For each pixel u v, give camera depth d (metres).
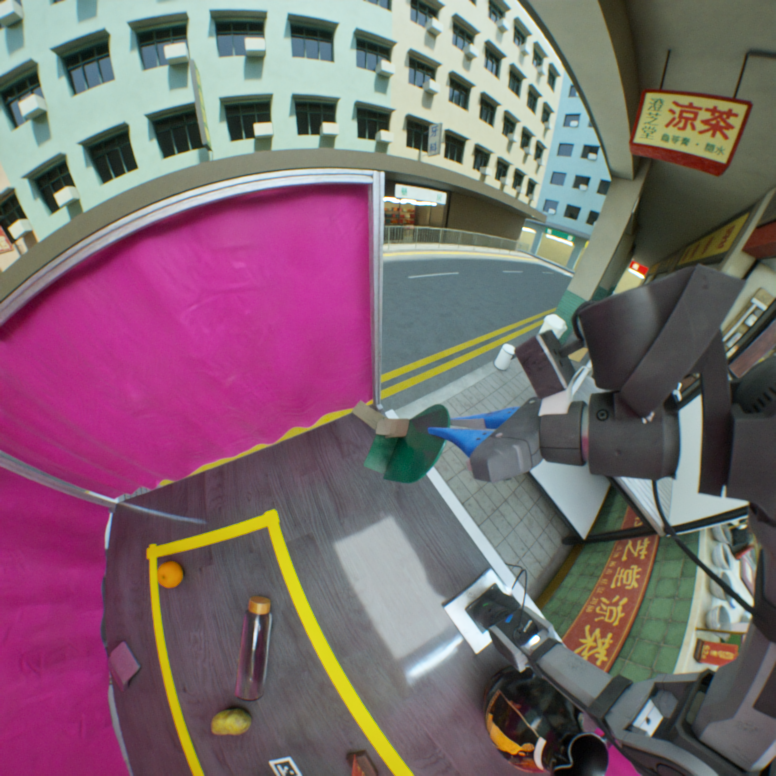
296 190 0.202
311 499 0.443
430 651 0.184
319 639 0.202
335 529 0.393
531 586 0.652
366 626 0.232
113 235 0.084
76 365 0.126
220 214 0.169
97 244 0.075
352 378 0.550
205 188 0.122
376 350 0.470
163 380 0.261
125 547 0.213
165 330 0.219
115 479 0.280
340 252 0.304
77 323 0.105
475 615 0.219
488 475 0.114
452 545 0.360
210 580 0.248
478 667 0.141
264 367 0.388
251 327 0.312
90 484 0.215
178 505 0.361
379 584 0.303
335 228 0.270
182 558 0.263
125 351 0.184
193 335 0.249
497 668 0.129
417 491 0.464
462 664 0.153
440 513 0.420
